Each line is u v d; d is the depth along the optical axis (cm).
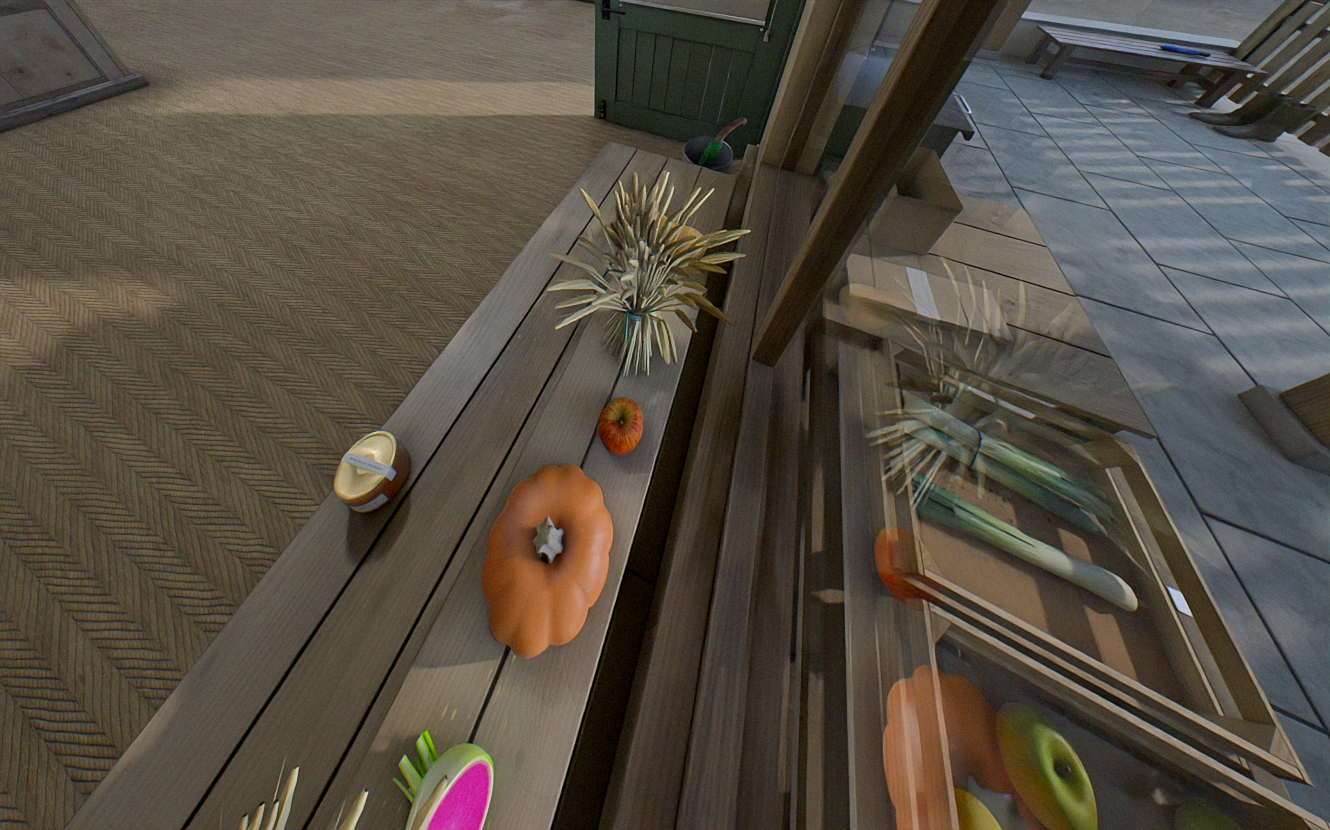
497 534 54.9
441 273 148.6
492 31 346.3
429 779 41.1
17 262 143.7
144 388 113.5
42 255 146.5
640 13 192.0
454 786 40.5
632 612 71.7
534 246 113.6
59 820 63.8
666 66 203.7
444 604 53.4
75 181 177.5
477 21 364.3
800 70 118.2
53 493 94.8
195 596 83.1
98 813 45.5
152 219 162.4
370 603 59.0
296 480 98.9
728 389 79.5
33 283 137.5
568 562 52.7
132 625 79.7
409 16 366.2
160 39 300.7
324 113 230.8
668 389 76.3
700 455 70.5
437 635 51.2
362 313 134.5
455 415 79.0
